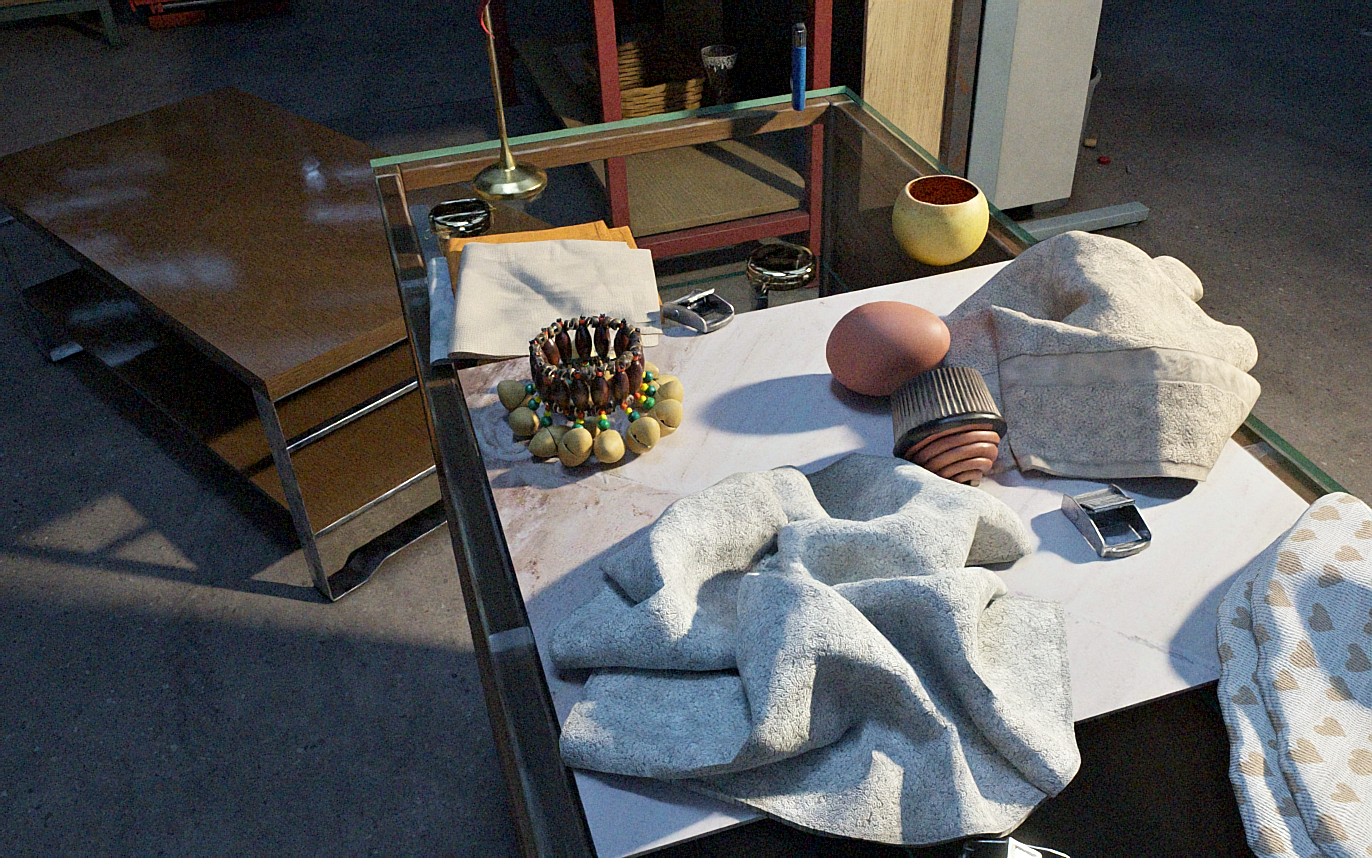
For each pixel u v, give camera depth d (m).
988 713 0.515
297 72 4.128
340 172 2.290
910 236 0.870
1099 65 3.872
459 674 1.833
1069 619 0.595
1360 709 0.524
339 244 2.041
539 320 0.839
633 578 0.581
